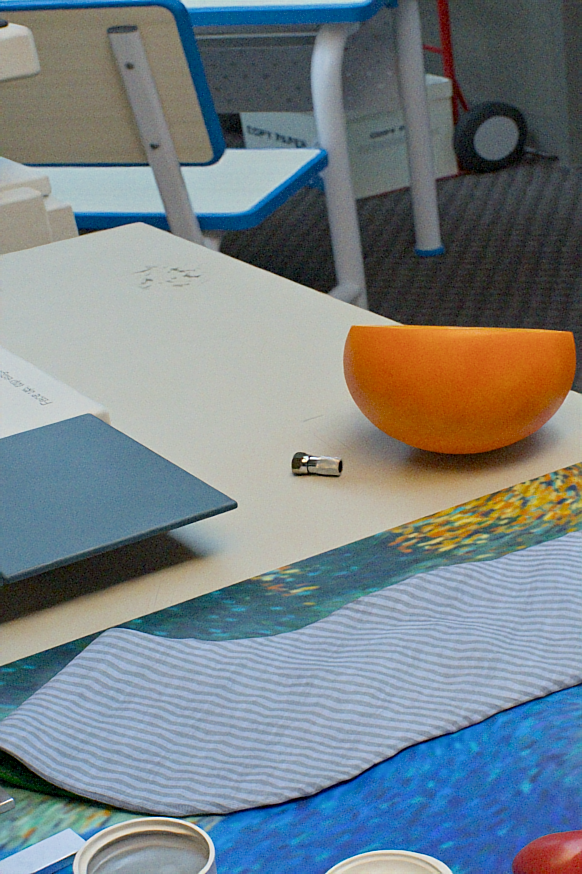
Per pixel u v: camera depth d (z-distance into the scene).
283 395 0.846
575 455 0.750
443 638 0.599
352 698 0.569
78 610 0.661
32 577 0.690
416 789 0.530
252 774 0.539
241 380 0.869
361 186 3.847
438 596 0.626
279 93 3.382
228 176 2.709
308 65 3.329
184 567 0.686
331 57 2.767
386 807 0.523
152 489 0.693
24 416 0.779
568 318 3.036
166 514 0.670
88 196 2.674
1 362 0.847
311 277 3.380
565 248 3.404
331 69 2.768
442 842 0.504
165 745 0.556
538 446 0.763
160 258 1.075
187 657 0.598
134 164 2.459
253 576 0.674
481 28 4.009
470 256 3.412
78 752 0.551
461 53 4.114
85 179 2.774
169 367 0.896
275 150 2.837
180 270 1.048
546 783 0.527
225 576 0.676
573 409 0.797
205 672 0.591
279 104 3.396
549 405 0.725
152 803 0.529
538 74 3.905
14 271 1.078
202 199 2.597
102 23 2.285
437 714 0.561
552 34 3.806
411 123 3.284
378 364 0.716
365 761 0.541
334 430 0.800
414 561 0.668
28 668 0.619
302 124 3.892
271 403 0.837
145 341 0.936
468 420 0.712
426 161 3.328
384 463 0.761
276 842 0.512
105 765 0.545
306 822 0.519
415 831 0.510
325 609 0.639
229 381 0.870
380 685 0.576
